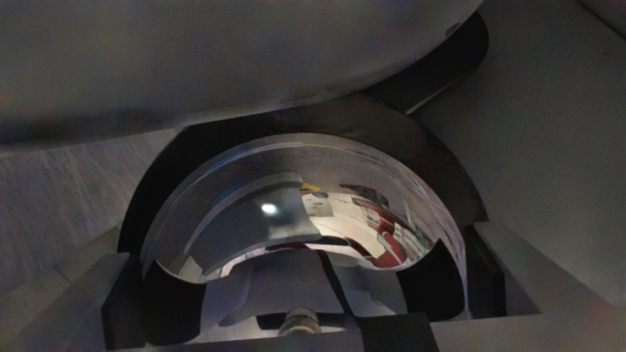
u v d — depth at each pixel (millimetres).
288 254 190
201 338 194
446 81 936
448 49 978
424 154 223
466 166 894
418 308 194
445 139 944
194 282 194
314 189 194
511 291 171
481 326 97
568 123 860
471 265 201
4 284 331
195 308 194
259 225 192
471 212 225
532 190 820
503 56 998
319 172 198
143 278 210
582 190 787
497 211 824
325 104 222
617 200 757
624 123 820
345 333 98
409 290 193
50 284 700
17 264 329
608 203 760
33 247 327
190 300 194
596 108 855
